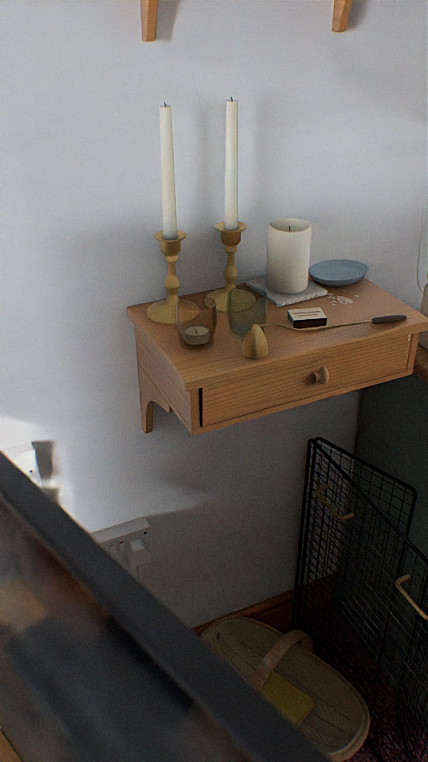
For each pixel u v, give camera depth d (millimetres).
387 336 1047
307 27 1011
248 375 965
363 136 1148
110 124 958
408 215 1277
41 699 618
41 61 880
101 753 530
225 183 1017
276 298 1117
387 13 1055
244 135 1054
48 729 647
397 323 1064
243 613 1661
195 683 343
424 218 1263
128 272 1085
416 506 1348
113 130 964
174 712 373
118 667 415
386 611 1549
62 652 499
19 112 899
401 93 1138
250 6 960
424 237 1322
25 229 980
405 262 1333
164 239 1020
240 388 983
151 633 367
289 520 1575
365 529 1419
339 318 1077
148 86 955
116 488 1299
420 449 1294
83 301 1077
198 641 363
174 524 1417
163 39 932
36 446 1173
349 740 1380
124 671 410
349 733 1422
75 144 951
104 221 1026
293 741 317
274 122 1065
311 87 1063
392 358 1091
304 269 1117
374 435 1429
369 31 1057
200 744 362
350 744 1358
